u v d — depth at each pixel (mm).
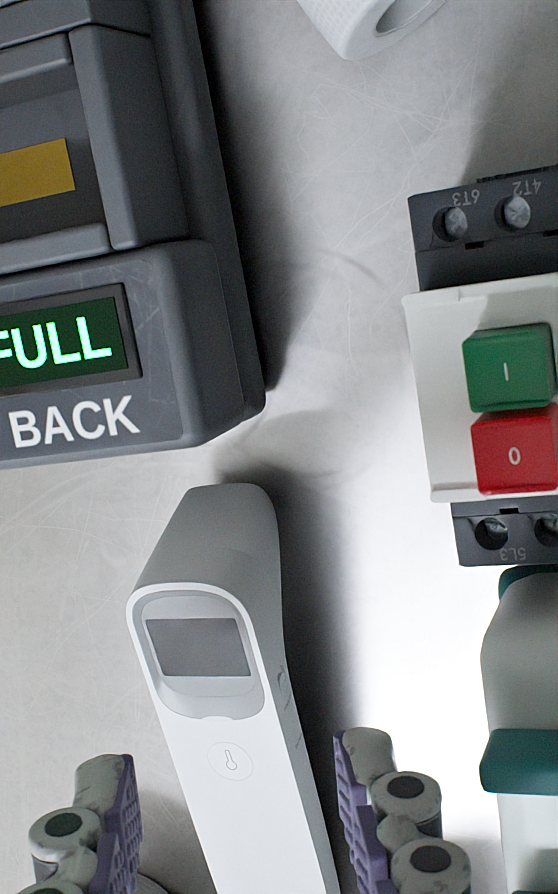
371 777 236
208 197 294
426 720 326
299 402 318
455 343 232
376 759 243
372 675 329
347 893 349
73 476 351
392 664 326
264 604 294
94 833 226
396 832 218
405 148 291
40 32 265
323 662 334
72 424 285
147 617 298
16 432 292
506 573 286
